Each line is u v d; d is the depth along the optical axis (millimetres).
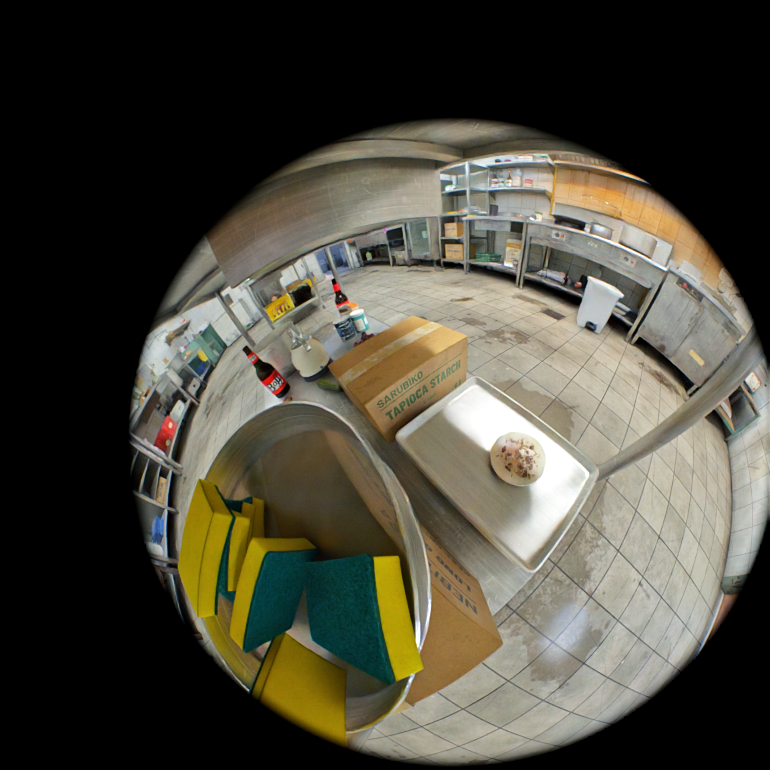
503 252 1757
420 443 394
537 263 1593
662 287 556
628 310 1112
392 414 401
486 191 1015
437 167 121
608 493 559
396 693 54
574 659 281
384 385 341
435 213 227
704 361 562
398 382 353
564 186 561
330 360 662
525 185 723
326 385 566
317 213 112
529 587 441
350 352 416
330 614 73
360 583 71
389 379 349
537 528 299
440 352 388
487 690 261
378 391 334
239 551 80
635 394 805
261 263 115
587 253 832
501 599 290
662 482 544
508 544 290
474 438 395
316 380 632
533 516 311
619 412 740
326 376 637
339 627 65
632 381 862
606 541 477
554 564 467
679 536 408
